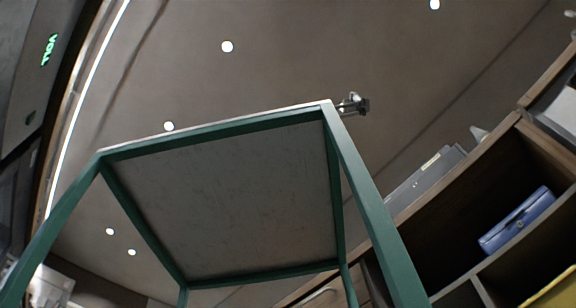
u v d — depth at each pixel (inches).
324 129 24.28
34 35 13.31
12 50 11.72
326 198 29.75
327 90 95.56
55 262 126.85
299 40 85.48
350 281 32.62
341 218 30.21
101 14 18.61
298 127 24.89
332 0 79.46
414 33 86.71
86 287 131.43
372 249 36.91
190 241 31.57
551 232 23.29
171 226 30.01
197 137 23.30
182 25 78.90
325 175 28.07
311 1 79.18
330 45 87.19
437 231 36.64
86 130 93.25
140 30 77.73
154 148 23.42
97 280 139.28
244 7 78.31
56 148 94.25
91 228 120.48
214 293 156.49
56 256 129.54
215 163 26.07
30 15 11.57
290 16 81.16
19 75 14.02
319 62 89.97
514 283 28.55
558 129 23.07
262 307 128.82
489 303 22.04
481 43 89.63
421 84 97.15
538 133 24.96
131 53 81.14
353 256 38.11
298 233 32.32
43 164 24.23
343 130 19.62
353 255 38.21
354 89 96.21
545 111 25.21
